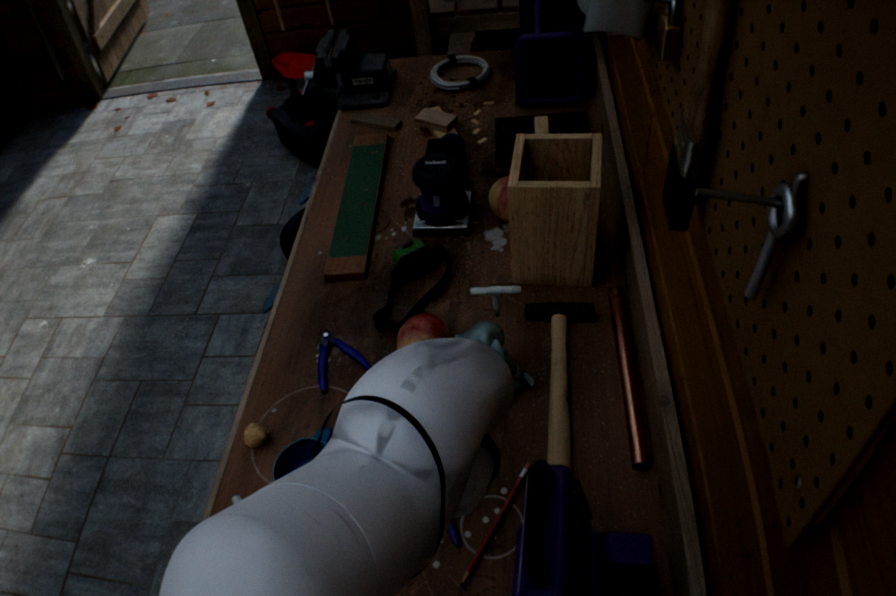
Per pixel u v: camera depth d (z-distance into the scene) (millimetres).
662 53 600
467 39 2366
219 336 2280
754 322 422
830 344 306
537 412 869
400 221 1180
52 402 2169
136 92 3683
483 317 996
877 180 249
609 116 1164
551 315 960
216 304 2392
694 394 675
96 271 2618
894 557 266
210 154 3107
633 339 931
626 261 983
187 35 4165
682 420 733
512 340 958
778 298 377
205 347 2252
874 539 286
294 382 957
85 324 2412
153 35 4275
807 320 335
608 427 840
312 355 988
